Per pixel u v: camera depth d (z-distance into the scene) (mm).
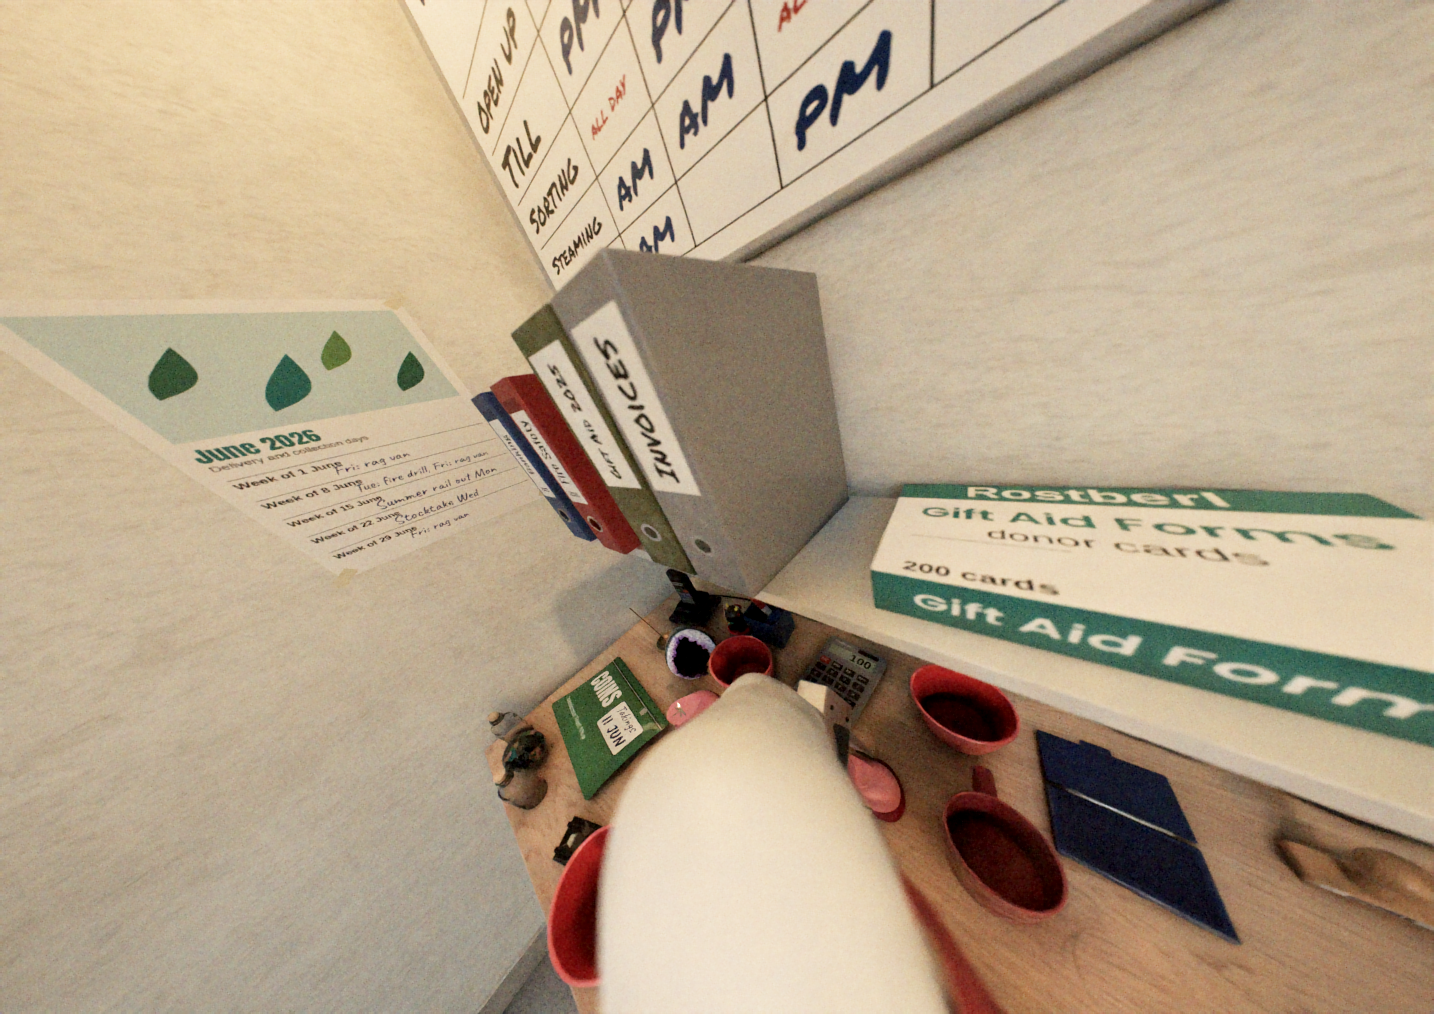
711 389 208
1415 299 158
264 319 352
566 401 260
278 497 372
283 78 346
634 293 160
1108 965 254
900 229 249
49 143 267
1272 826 297
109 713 311
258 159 340
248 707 372
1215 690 146
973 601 187
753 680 268
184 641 337
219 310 332
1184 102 162
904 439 346
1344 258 162
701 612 713
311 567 396
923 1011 55
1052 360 244
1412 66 132
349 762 439
